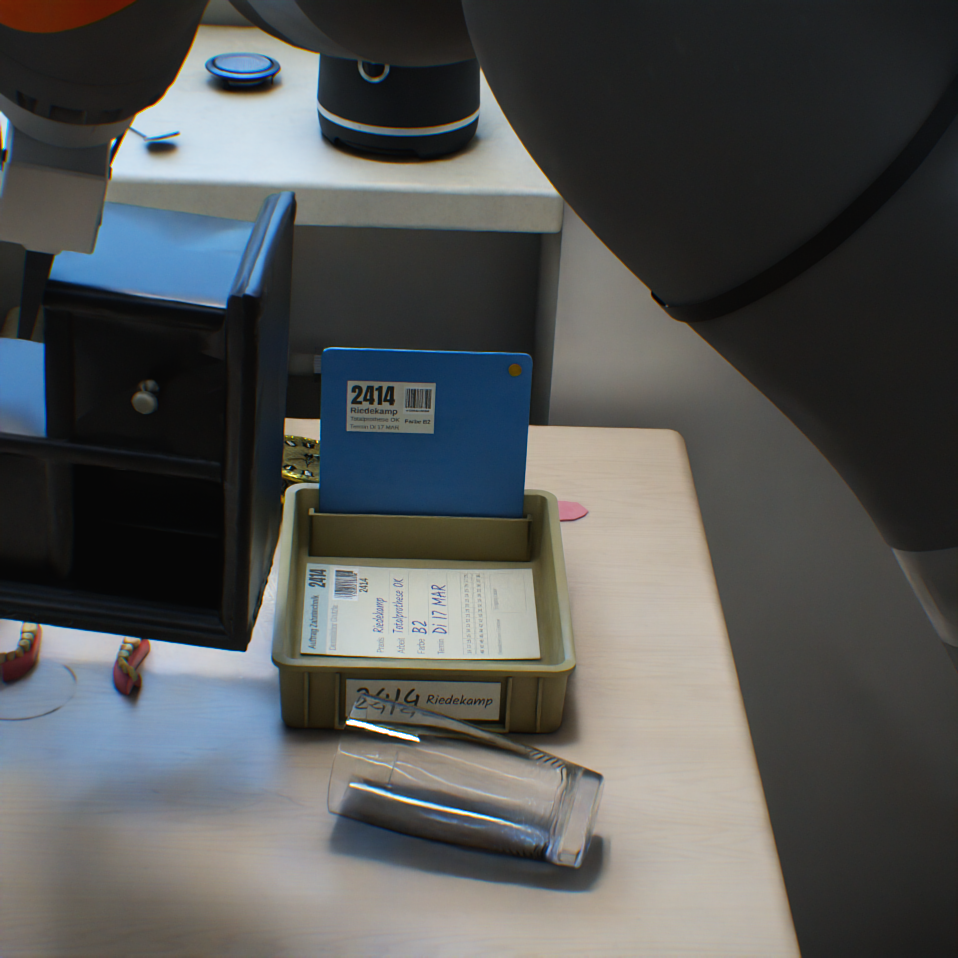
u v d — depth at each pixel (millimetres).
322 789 1309
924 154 598
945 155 603
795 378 640
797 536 1794
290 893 1229
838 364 626
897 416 632
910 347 616
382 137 1647
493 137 1714
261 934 1200
